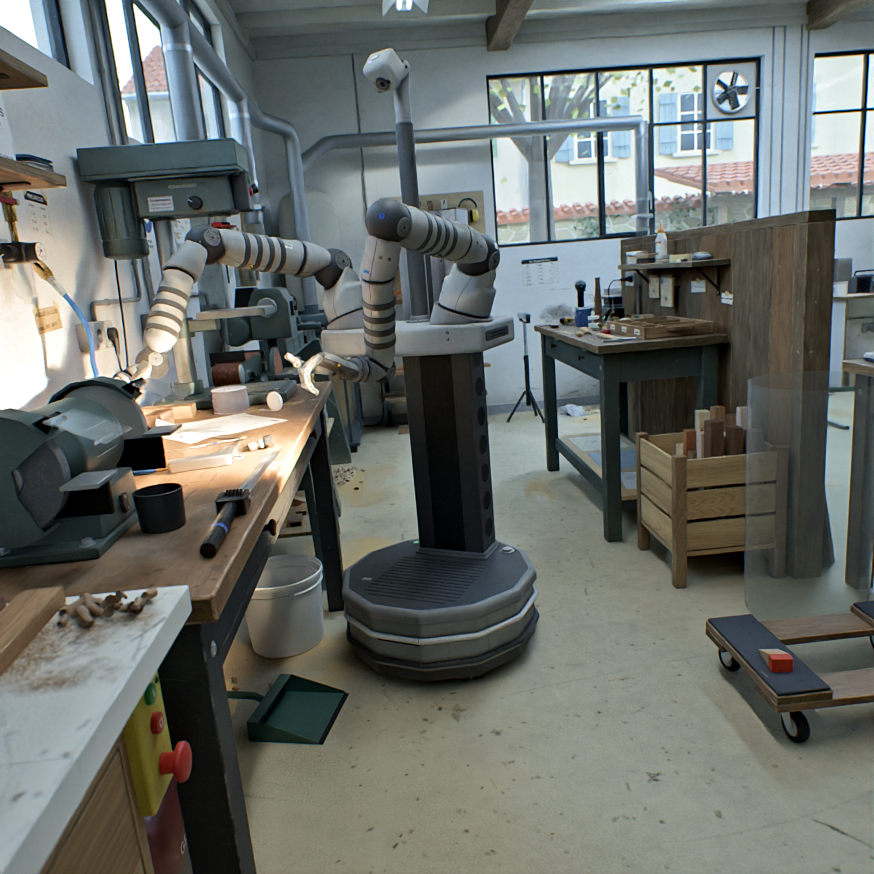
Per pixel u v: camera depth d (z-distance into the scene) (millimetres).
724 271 2975
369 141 5352
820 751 1746
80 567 970
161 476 1422
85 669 599
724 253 2960
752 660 1875
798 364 2493
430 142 5428
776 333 2617
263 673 2303
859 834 1494
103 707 541
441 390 2317
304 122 5512
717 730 1853
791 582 2631
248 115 3856
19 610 682
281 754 1898
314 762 1856
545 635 2397
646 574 2794
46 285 1823
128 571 942
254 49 5377
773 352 2650
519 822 1600
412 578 2287
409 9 4214
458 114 5578
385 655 2149
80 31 2225
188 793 935
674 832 1538
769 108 5732
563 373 6087
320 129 5531
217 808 943
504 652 2168
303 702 2124
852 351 6225
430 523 2455
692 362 2999
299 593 2347
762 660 1871
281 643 2372
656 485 2770
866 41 5673
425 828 1605
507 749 1846
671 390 3673
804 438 2530
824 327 2447
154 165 2053
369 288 1680
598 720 1932
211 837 952
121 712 562
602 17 5498
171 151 2048
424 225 1684
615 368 2969
